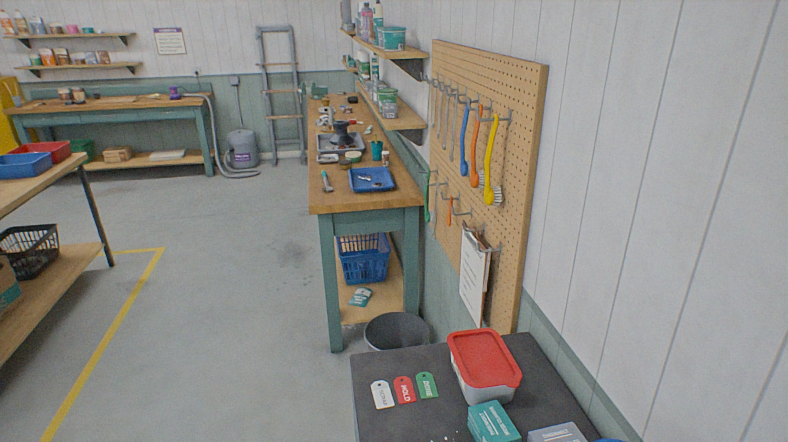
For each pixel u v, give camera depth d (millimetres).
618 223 769
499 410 863
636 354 753
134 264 3385
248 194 4630
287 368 2376
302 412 2115
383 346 2374
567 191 922
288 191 4687
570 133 892
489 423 837
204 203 4435
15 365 2433
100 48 4902
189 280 3170
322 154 2741
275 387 2258
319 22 5157
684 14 597
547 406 934
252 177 5099
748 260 537
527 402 945
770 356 520
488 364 956
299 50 5244
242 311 2833
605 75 770
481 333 1041
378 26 2198
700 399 627
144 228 3946
